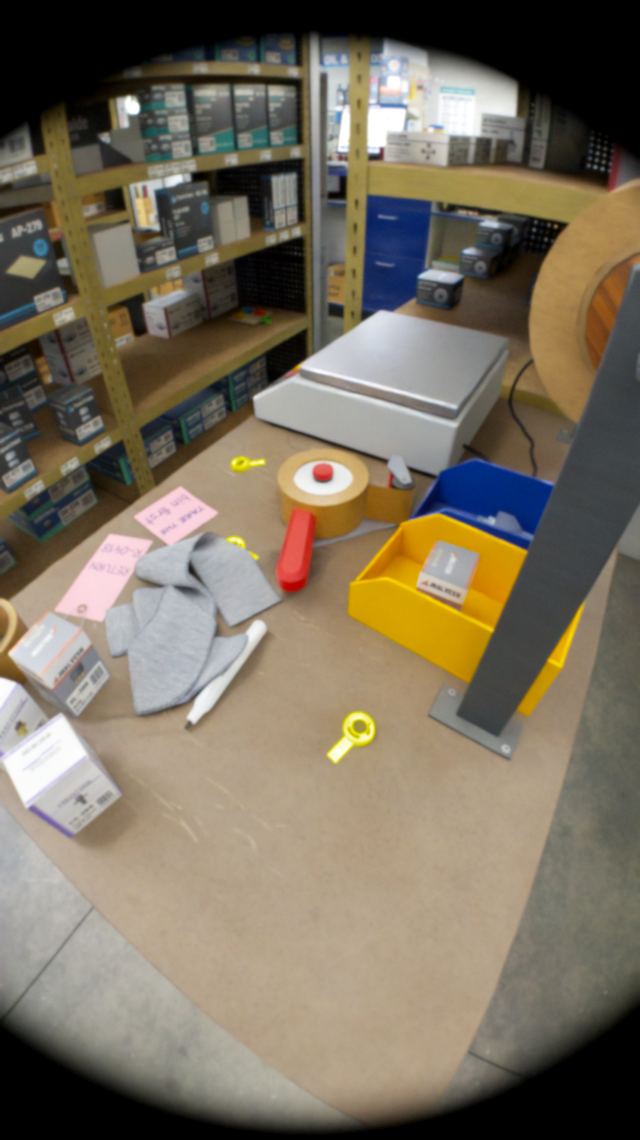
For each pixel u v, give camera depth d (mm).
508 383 810
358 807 343
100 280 1307
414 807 342
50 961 947
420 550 492
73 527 1838
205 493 604
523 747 369
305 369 617
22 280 1099
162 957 278
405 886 306
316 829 333
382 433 608
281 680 417
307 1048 244
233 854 322
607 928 962
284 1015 256
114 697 408
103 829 332
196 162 1353
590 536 224
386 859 318
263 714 395
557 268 200
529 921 992
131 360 1938
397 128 2684
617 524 212
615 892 1014
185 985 267
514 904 294
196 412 2209
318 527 520
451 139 697
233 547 510
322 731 384
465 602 468
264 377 2554
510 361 877
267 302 2427
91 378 1833
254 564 500
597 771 1223
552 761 360
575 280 199
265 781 357
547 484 484
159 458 2117
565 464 210
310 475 539
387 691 407
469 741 375
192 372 1824
